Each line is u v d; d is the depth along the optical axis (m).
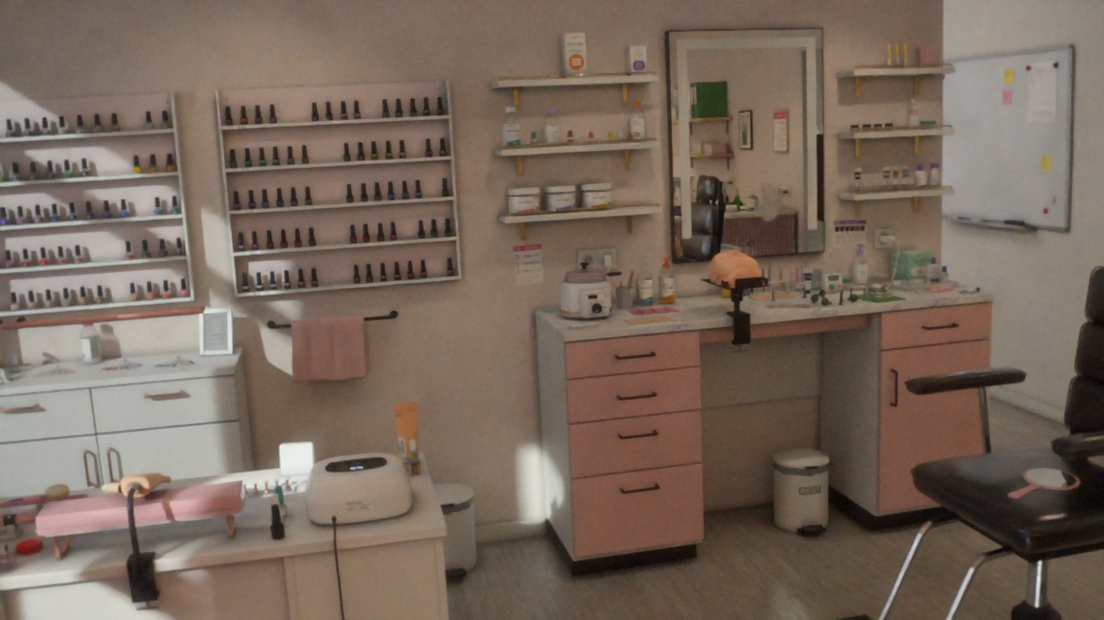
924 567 3.425
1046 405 5.026
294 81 3.430
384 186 3.550
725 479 4.040
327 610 1.995
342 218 3.535
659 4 3.676
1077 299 4.764
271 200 3.470
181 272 3.439
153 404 3.155
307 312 3.563
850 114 3.916
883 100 3.939
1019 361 5.227
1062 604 3.097
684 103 3.721
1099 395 2.562
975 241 5.514
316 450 3.647
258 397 3.570
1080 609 3.057
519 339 3.755
